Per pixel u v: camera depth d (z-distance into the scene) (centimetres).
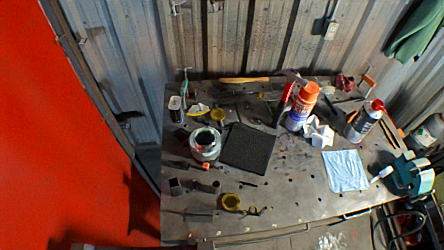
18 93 30.4
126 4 89.8
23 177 30.0
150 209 115.7
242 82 110.7
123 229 73.2
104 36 101.6
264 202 79.1
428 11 82.0
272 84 113.9
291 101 107.1
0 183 24.9
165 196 79.5
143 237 94.9
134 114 156.6
